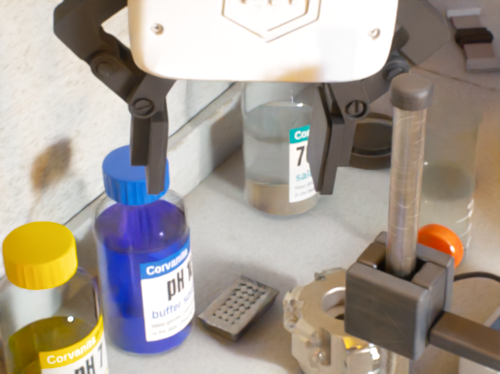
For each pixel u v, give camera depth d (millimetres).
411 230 502
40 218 851
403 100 465
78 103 847
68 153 855
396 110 473
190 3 476
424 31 522
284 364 833
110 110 882
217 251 926
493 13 1195
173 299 817
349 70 503
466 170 954
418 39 524
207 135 979
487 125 1048
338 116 539
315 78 503
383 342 525
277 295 886
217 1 476
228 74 497
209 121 975
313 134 564
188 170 970
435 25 521
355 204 967
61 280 719
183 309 829
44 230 730
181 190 971
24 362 741
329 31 490
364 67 503
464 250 921
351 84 525
